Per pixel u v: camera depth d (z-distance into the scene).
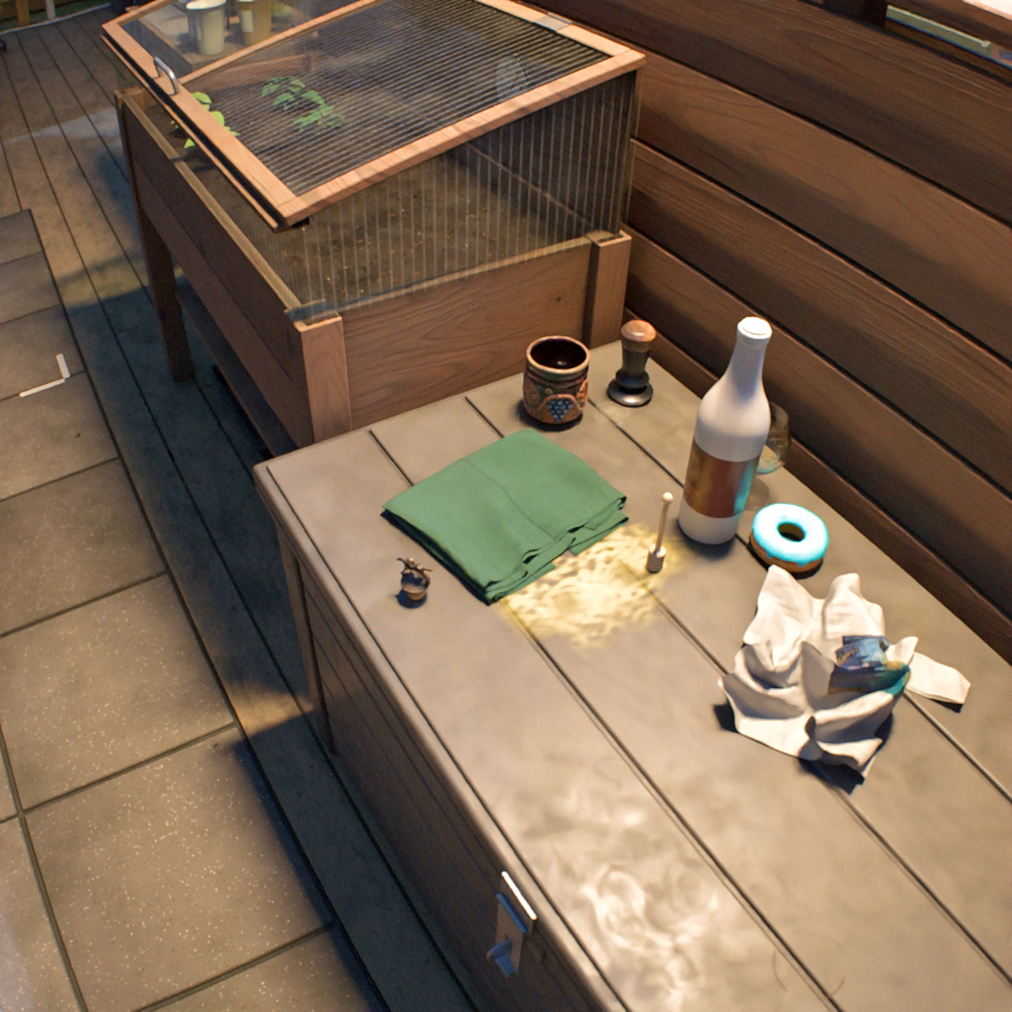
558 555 1.068
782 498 1.150
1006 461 0.978
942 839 0.800
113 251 2.915
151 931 1.309
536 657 0.958
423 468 1.174
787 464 1.318
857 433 1.175
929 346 1.023
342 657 1.193
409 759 1.065
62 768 1.514
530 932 0.780
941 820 0.815
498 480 1.132
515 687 0.929
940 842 0.797
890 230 1.013
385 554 1.061
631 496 1.145
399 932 1.337
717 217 1.264
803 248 1.144
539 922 0.758
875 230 1.033
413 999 1.259
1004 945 0.714
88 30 5.271
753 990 0.700
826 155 1.054
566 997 0.860
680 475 1.177
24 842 1.399
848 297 1.108
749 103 1.129
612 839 0.806
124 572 1.865
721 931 0.740
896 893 0.761
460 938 1.211
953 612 1.122
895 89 0.930
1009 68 0.861
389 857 1.431
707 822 0.819
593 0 1.310
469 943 1.167
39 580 1.837
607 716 0.906
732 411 0.960
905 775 0.854
